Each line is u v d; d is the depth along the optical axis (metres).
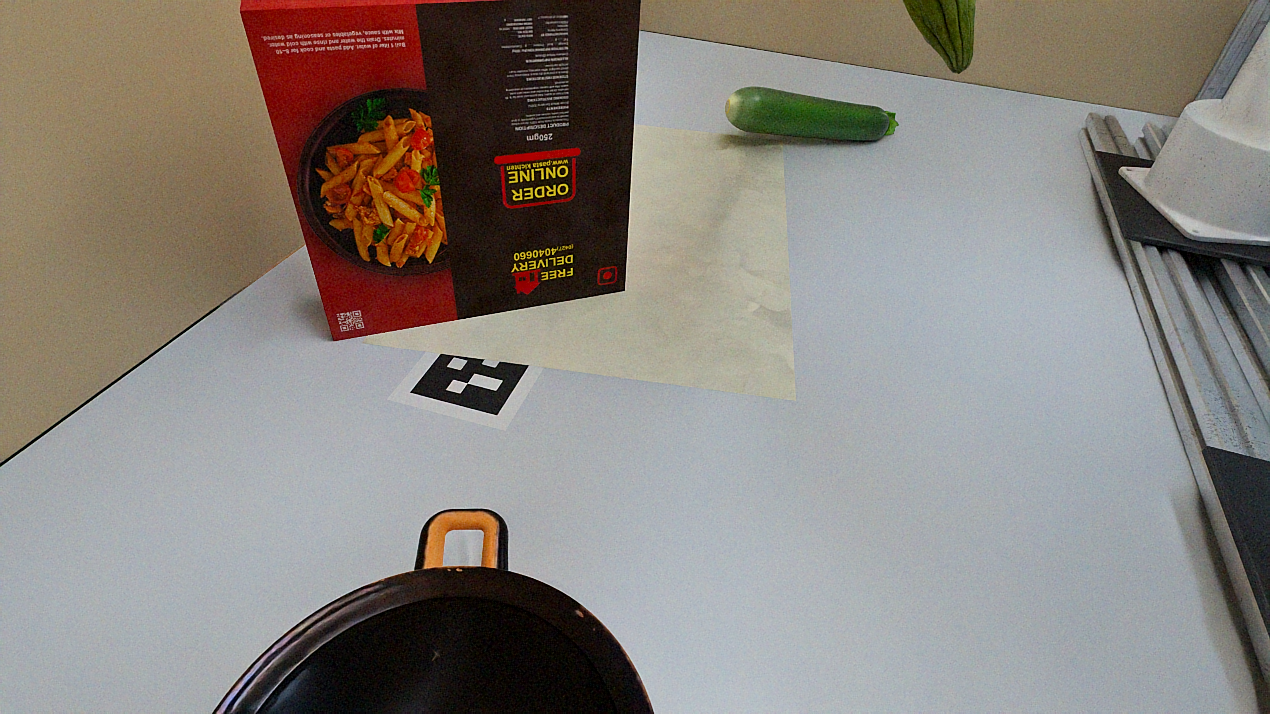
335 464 0.408
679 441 0.437
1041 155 0.798
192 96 0.451
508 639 0.286
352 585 0.351
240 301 0.518
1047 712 0.322
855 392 0.480
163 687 0.310
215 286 0.506
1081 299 0.581
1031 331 0.543
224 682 0.313
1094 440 0.457
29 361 0.396
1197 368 0.471
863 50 0.988
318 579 0.353
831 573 0.371
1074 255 0.634
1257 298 0.540
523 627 0.285
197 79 0.451
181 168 0.456
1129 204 0.636
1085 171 0.772
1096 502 0.418
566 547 0.375
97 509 0.377
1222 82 0.863
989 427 0.461
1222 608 0.368
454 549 0.370
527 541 0.376
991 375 0.501
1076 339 0.539
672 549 0.377
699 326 0.525
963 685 0.330
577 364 0.485
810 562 0.376
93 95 0.393
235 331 0.493
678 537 0.383
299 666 0.265
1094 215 0.694
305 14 0.363
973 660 0.339
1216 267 0.588
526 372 0.477
